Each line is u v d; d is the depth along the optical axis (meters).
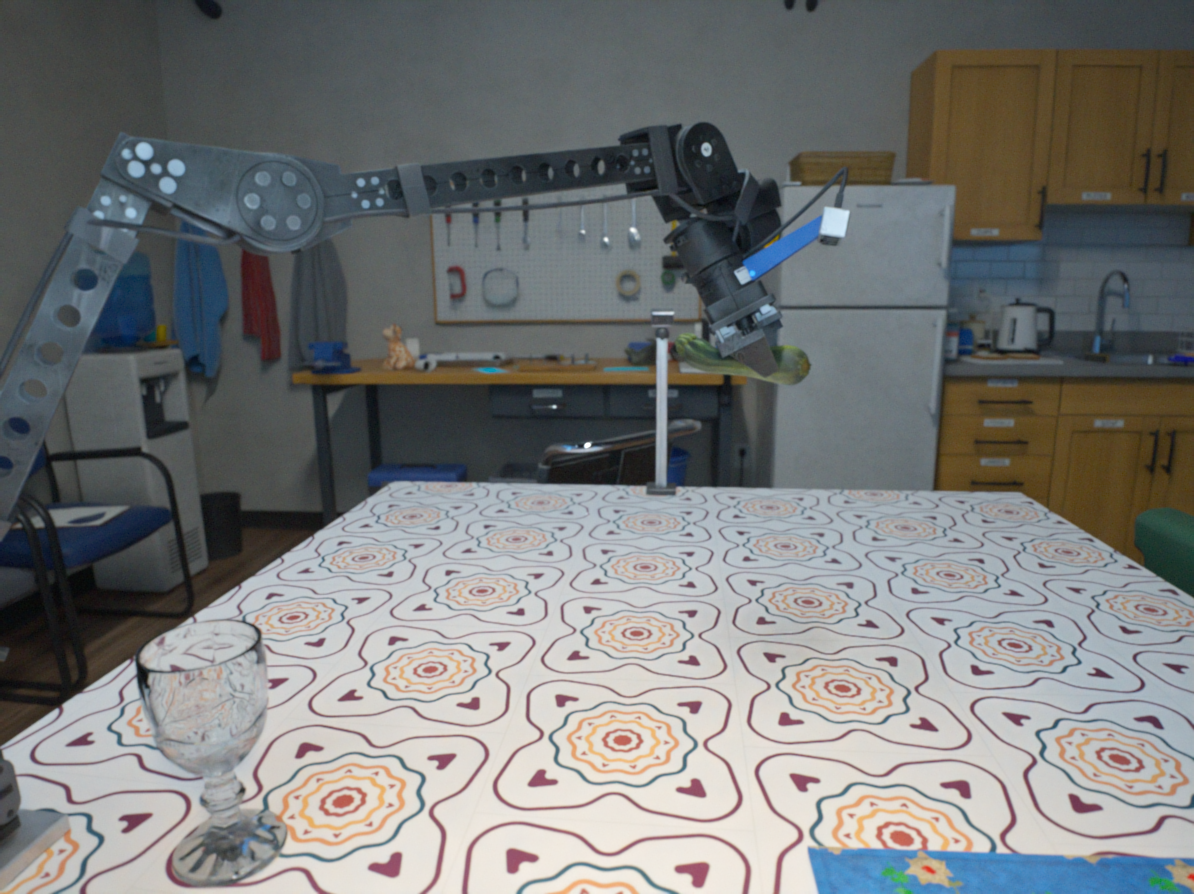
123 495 2.873
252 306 3.463
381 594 1.000
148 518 2.497
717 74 3.159
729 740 0.665
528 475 3.617
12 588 1.935
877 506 1.381
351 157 3.386
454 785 0.607
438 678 0.779
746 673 0.783
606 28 3.164
